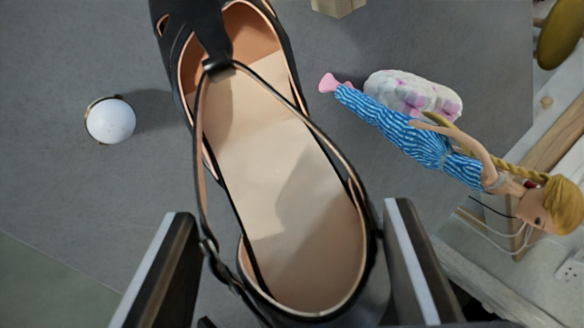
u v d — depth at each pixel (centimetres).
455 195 87.3
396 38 56.0
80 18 33.6
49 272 134.0
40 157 36.6
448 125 40.2
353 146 60.8
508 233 153.2
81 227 41.7
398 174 71.1
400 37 56.3
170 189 45.8
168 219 13.9
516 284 159.7
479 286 164.3
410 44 58.1
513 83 80.4
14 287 129.4
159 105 40.8
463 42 65.1
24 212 37.9
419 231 12.3
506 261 165.5
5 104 33.3
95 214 42.0
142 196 44.2
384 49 55.6
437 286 10.3
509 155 128.2
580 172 130.9
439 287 10.2
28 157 36.0
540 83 202.7
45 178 37.6
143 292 10.9
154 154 42.8
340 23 49.3
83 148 38.4
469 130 78.6
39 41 32.7
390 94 51.3
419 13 56.4
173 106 41.7
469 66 69.0
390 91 51.0
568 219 32.9
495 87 77.1
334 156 59.4
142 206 44.7
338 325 13.4
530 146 127.2
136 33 36.6
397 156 68.5
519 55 76.9
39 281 133.4
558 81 135.4
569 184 33.8
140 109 39.9
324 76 51.3
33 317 137.8
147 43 37.5
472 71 70.2
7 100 33.2
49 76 34.2
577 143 136.2
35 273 131.4
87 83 36.1
